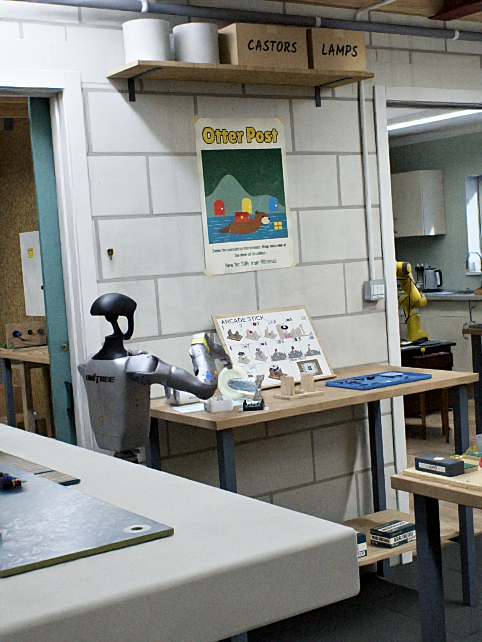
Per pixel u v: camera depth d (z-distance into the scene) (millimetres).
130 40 3433
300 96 4031
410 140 9624
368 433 4272
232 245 3856
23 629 203
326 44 3822
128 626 216
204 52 3537
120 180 3582
